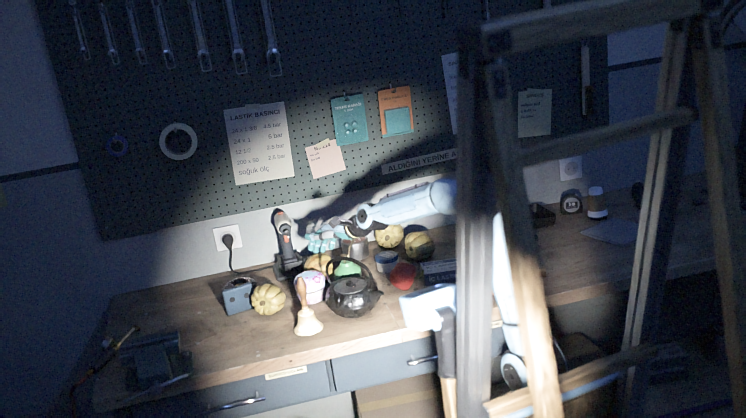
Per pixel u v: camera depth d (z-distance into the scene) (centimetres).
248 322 218.9
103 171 235.2
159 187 240.5
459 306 142.5
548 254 234.7
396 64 244.3
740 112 280.2
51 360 253.4
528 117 259.9
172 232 248.4
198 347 208.9
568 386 155.3
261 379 202.7
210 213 246.7
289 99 240.5
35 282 244.0
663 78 137.8
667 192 146.3
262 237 255.6
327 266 215.1
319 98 242.4
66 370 255.6
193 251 252.0
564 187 274.3
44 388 256.0
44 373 254.3
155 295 245.5
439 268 226.4
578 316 293.5
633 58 264.1
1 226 236.1
